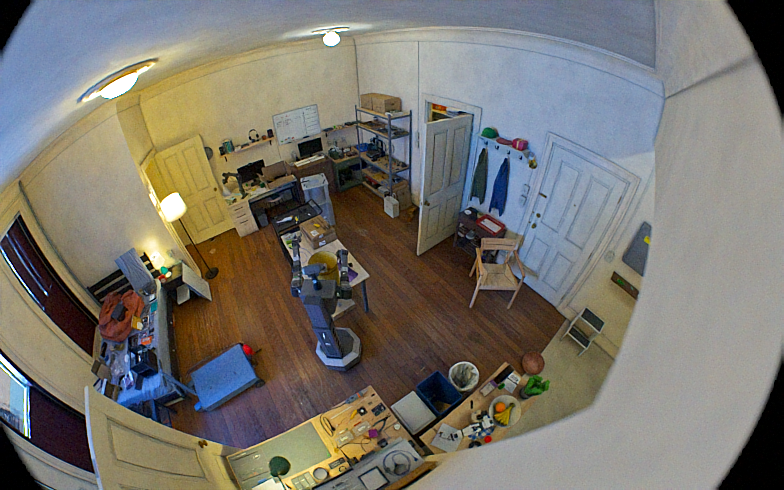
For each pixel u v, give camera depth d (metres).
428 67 3.192
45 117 0.409
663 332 0.151
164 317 2.693
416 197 4.896
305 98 4.387
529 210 2.901
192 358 2.644
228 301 3.396
